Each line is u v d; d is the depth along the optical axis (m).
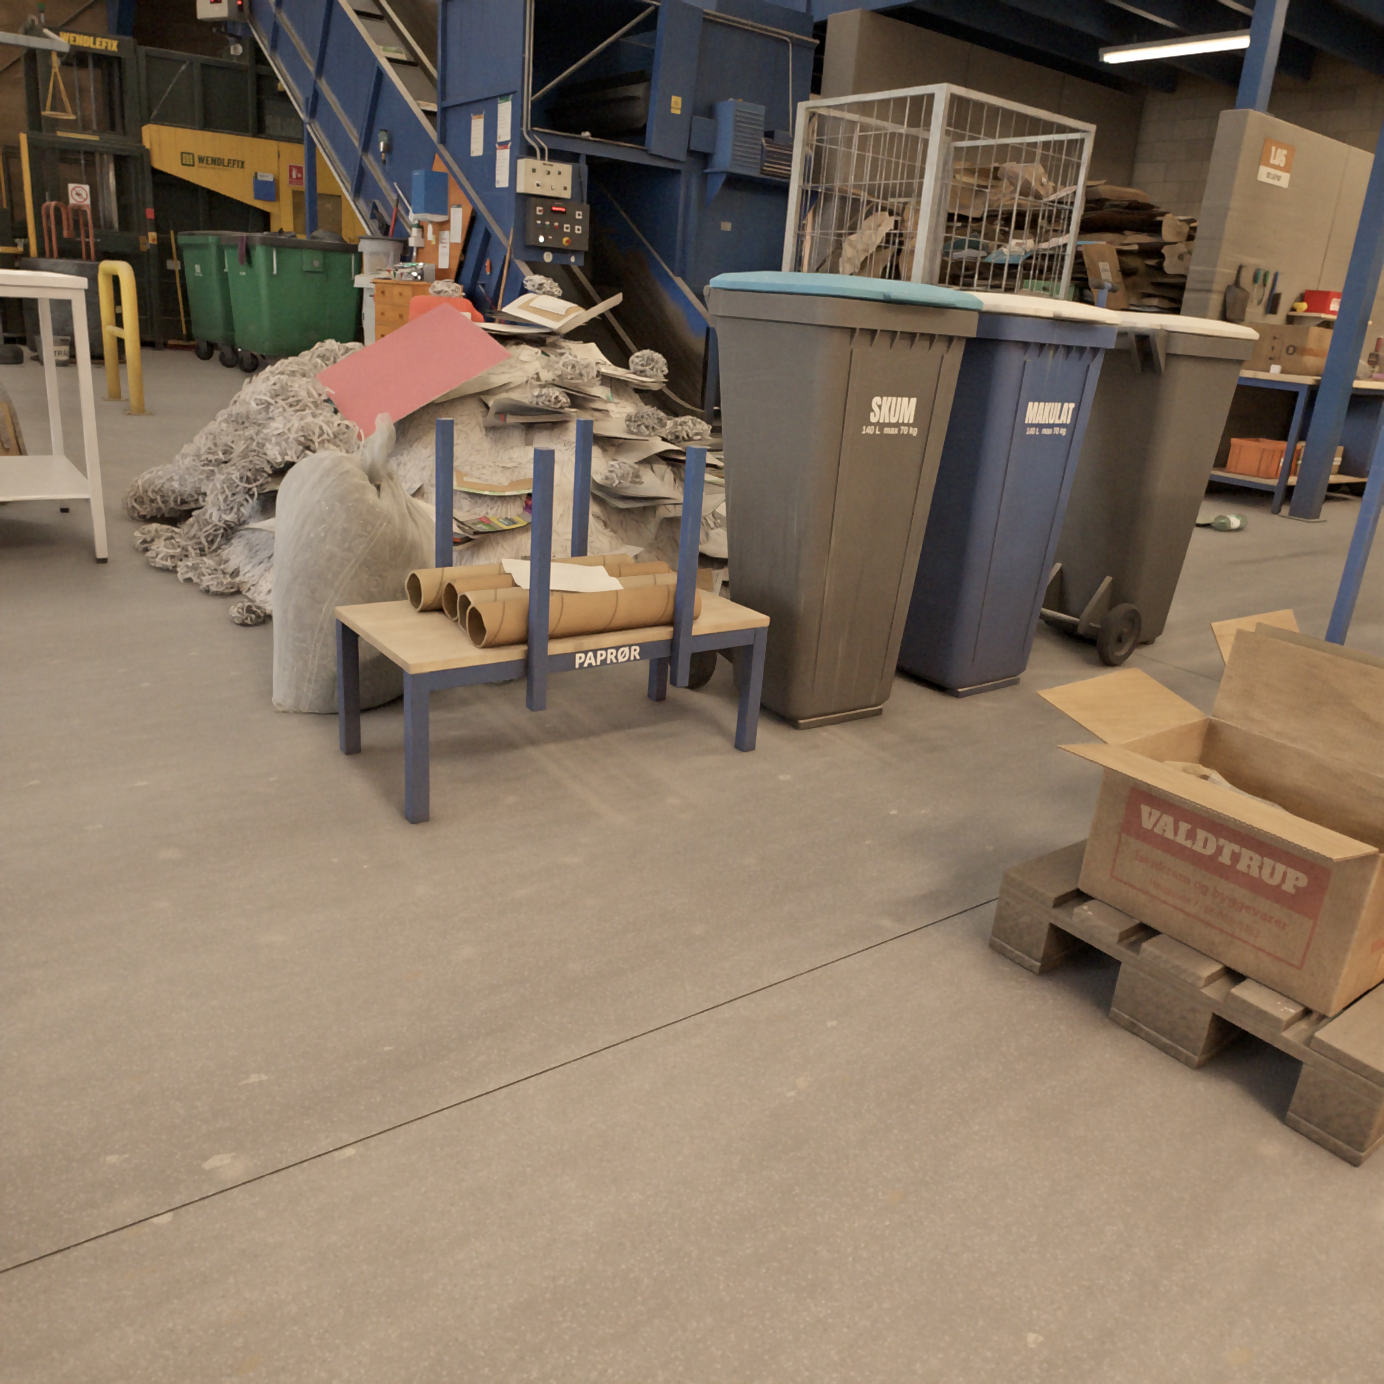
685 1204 1.239
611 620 2.189
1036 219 8.990
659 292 9.323
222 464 3.755
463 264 9.190
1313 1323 1.139
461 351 3.272
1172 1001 1.548
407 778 2.046
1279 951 1.467
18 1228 1.127
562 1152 1.300
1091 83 10.812
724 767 2.430
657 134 8.531
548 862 1.964
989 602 2.911
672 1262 1.161
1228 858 1.507
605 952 1.708
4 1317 1.028
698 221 9.142
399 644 2.051
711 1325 1.091
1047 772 2.547
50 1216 1.146
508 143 8.279
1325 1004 1.426
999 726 2.817
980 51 9.840
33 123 12.689
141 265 12.804
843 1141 1.354
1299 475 6.787
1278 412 7.911
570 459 3.259
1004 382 2.663
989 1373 1.061
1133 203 8.282
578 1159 1.292
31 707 2.441
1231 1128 1.425
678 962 1.698
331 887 1.825
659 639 2.270
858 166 9.442
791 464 2.472
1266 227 7.088
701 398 9.058
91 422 3.488
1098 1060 1.543
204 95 12.608
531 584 2.037
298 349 10.035
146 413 7.287
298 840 1.967
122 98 12.908
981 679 3.018
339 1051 1.438
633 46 9.864
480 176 8.707
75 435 6.223
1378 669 1.600
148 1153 1.242
